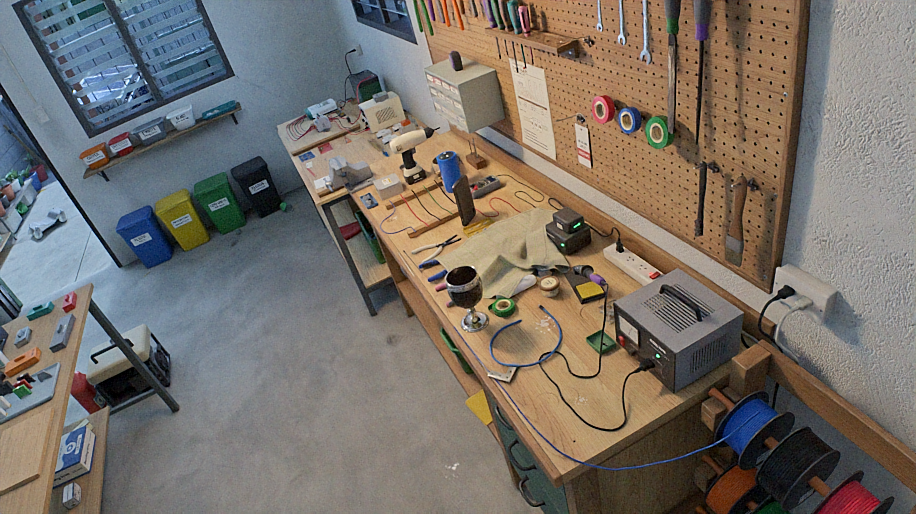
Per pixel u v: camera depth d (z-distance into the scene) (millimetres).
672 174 1237
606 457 1127
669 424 1323
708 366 1164
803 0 753
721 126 1030
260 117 4310
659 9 1037
